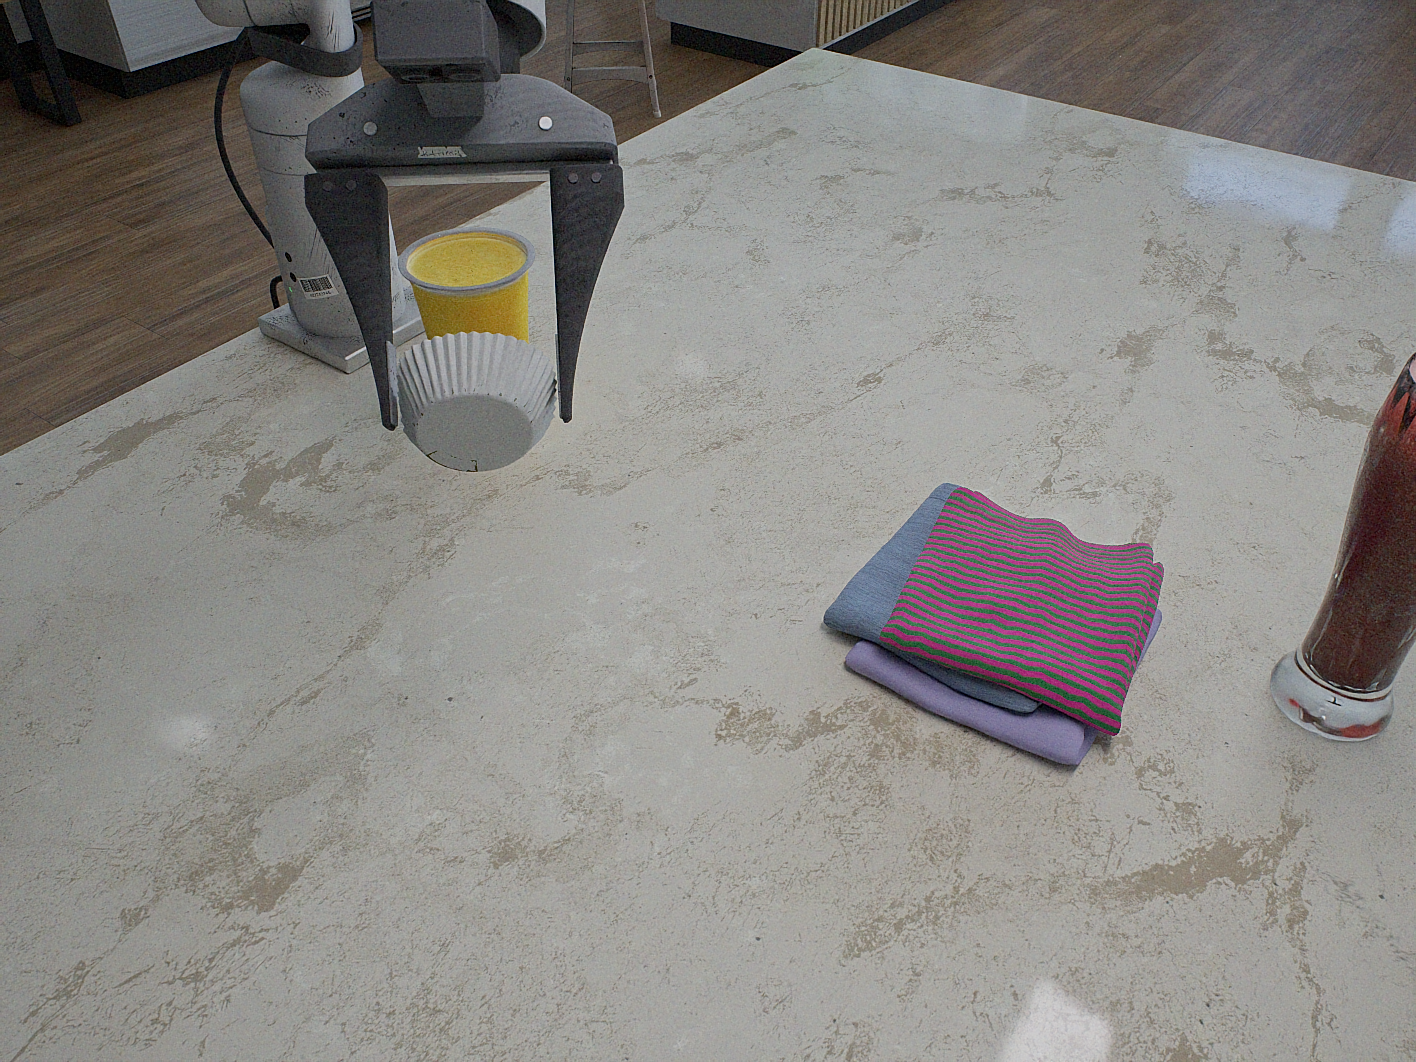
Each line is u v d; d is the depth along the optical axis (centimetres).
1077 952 55.8
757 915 57.3
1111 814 62.0
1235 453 87.0
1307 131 366.6
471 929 56.7
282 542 78.9
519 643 71.6
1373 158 350.3
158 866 59.4
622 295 105.4
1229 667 70.2
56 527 80.0
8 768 64.2
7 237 307.6
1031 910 57.6
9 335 269.0
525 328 83.3
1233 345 98.9
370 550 78.3
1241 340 99.6
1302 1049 52.2
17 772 63.9
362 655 70.8
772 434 88.7
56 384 253.2
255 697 68.2
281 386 93.7
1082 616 69.0
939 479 84.5
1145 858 59.9
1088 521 80.8
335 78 83.6
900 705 67.8
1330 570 77.0
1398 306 104.1
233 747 65.3
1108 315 102.8
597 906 57.7
